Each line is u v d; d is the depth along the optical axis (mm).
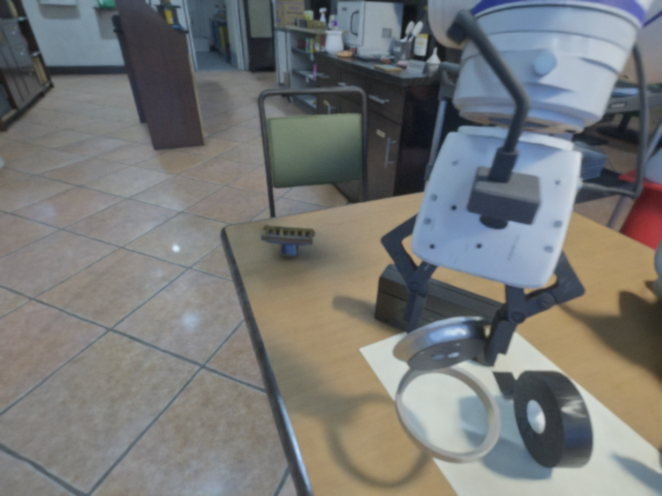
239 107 4686
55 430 1111
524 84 214
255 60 7001
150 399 1201
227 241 679
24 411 1160
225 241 681
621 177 1142
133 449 1067
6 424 1125
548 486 340
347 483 337
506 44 216
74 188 2537
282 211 2327
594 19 199
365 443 368
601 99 220
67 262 1819
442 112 1461
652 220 1142
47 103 4567
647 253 676
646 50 283
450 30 245
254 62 7009
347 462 353
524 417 371
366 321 512
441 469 349
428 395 415
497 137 245
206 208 2336
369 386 424
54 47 6074
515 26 212
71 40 6109
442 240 272
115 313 1529
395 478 342
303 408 399
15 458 1044
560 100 212
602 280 605
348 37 2220
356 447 365
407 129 1663
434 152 1550
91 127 3765
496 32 220
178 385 1247
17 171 2758
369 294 561
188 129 3261
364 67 1805
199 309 1559
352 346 473
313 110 4156
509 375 440
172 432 1111
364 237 701
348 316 519
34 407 1172
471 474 346
